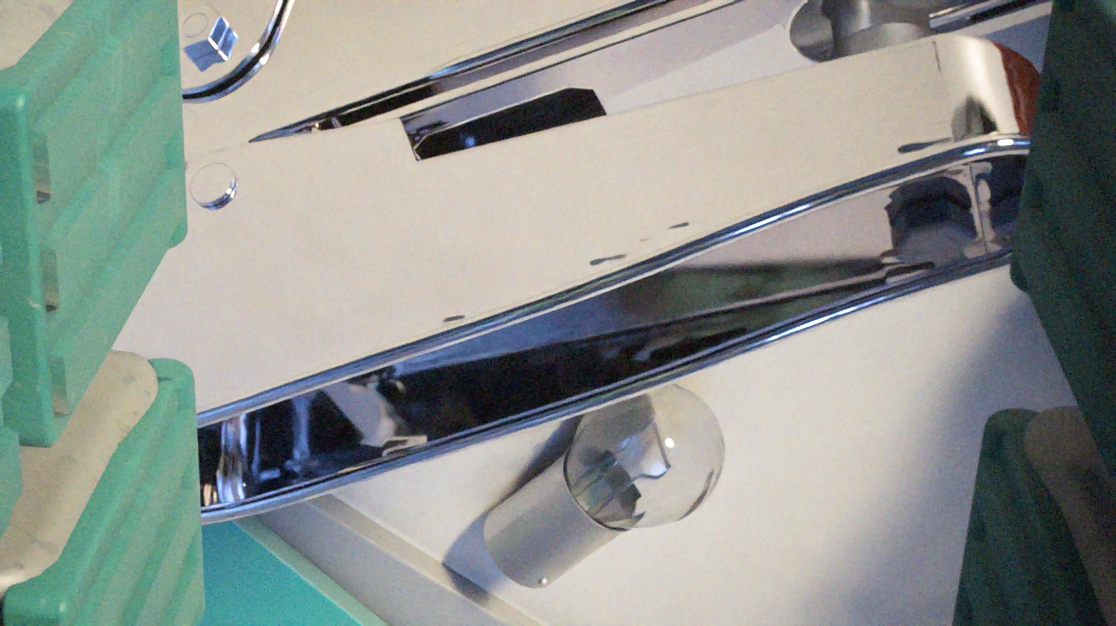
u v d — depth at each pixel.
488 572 0.352
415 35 0.200
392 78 0.199
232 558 0.302
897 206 0.188
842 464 0.355
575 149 0.183
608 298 0.197
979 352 0.337
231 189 0.198
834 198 0.170
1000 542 0.114
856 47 0.182
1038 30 0.273
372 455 0.199
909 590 0.404
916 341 0.329
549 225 0.181
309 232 0.192
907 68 0.173
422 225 0.187
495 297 0.179
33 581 0.104
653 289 0.195
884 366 0.332
